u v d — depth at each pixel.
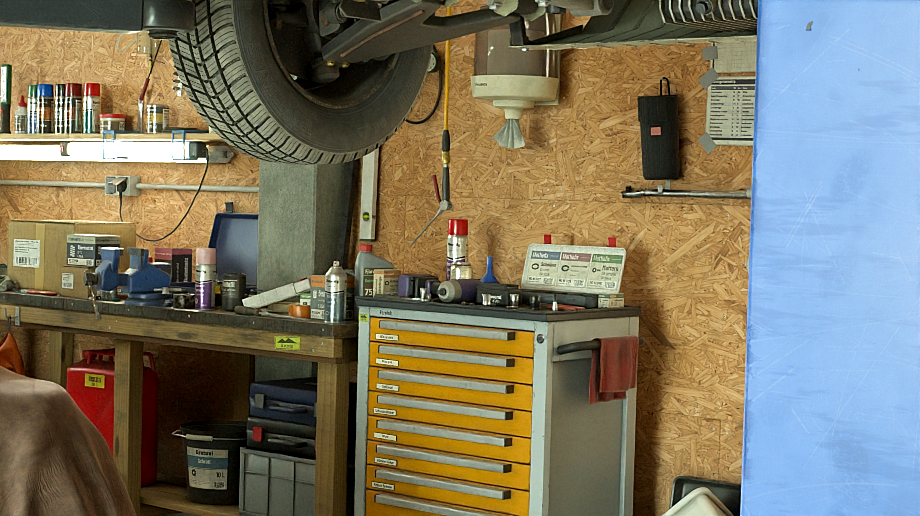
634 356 4.772
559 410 4.654
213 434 5.589
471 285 4.917
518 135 5.209
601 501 4.832
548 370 4.582
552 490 4.647
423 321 4.877
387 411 4.947
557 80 5.177
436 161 5.609
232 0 3.238
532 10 3.419
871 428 0.602
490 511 4.711
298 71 3.491
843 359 0.609
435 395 4.830
